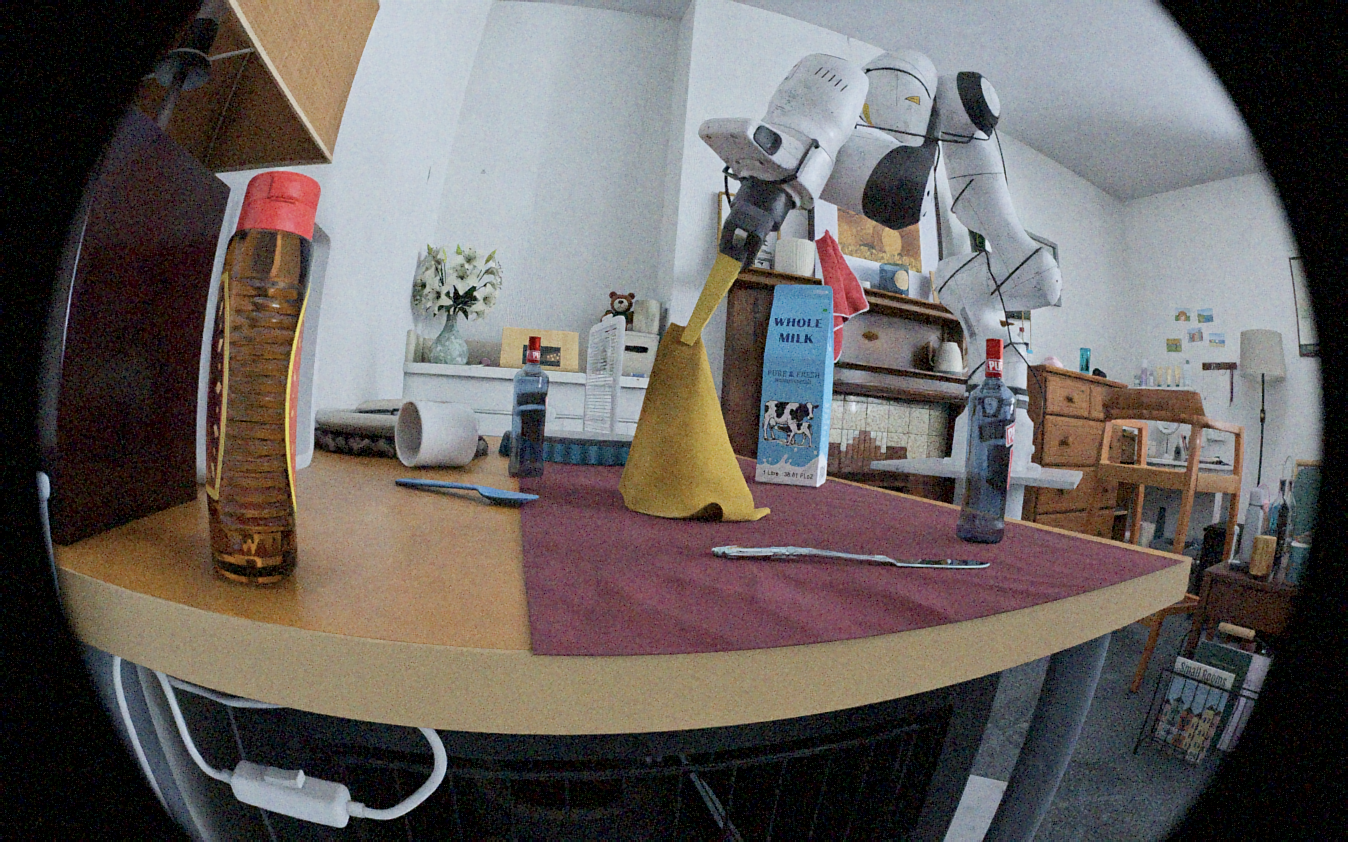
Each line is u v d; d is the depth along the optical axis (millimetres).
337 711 163
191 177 236
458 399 1759
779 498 612
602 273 2117
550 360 1884
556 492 545
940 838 419
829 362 757
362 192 983
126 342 201
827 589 278
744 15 1974
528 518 408
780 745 776
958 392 2156
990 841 354
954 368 2106
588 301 2109
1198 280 2432
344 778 281
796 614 239
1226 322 2233
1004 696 1493
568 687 185
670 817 965
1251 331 1833
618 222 2123
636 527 410
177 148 207
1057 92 2058
